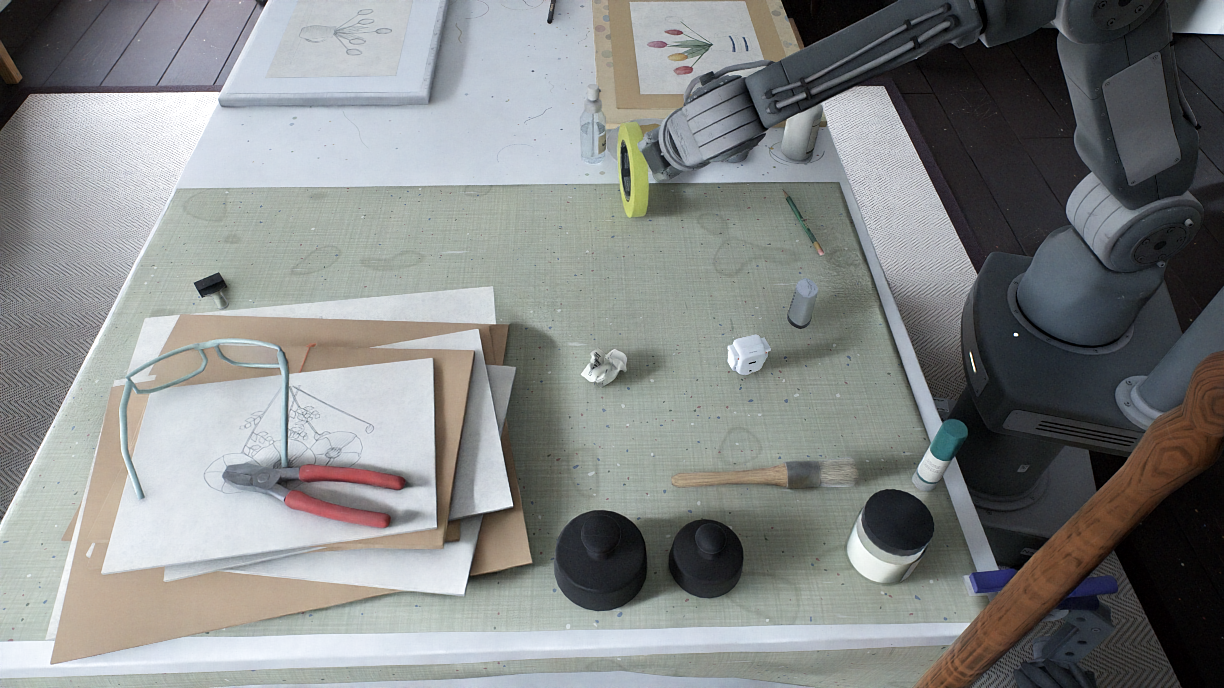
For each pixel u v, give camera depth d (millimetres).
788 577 753
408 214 1095
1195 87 3098
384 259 1035
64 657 683
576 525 741
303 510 742
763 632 719
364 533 736
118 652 699
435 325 953
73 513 787
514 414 874
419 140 1211
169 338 933
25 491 803
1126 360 1051
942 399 1480
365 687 1198
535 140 1216
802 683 884
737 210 1111
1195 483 1912
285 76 1288
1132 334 1080
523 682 1209
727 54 1369
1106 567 1759
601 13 1461
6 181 2600
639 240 1067
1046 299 1053
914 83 3087
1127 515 457
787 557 767
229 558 731
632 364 924
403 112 1261
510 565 745
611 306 985
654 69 1333
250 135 1214
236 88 1263
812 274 1028
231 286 998
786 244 1065
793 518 795
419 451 796
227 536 732
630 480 821
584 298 993
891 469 834
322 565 737
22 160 2675
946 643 735
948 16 707
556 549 726
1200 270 2408
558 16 1476
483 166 1171
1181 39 3347
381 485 761
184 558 717
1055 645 1487
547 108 1274
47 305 2237
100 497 786
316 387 847
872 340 954
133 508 750
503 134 1225
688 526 751
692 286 1010
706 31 1421
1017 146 2820
